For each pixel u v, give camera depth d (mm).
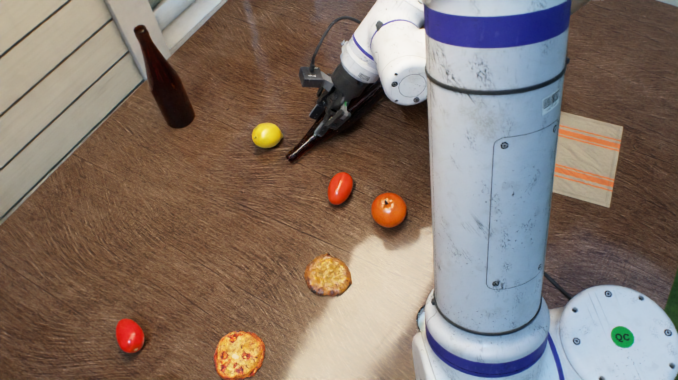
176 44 1619
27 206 1263
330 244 1160
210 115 1371
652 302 749
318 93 1268
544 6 449
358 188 1229
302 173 1260
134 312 1108
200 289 1125
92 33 1349
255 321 1081
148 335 1080
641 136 1253
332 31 1502
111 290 1137
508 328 650
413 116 1327
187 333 1077
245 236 1183
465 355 669
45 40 1247
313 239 1169
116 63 1455
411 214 1185
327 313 1080
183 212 1226
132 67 1510
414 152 1271
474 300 632
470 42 470
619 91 1327
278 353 1045
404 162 1258
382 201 1134
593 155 1233
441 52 497
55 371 1053
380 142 1292
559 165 1224
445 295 664
